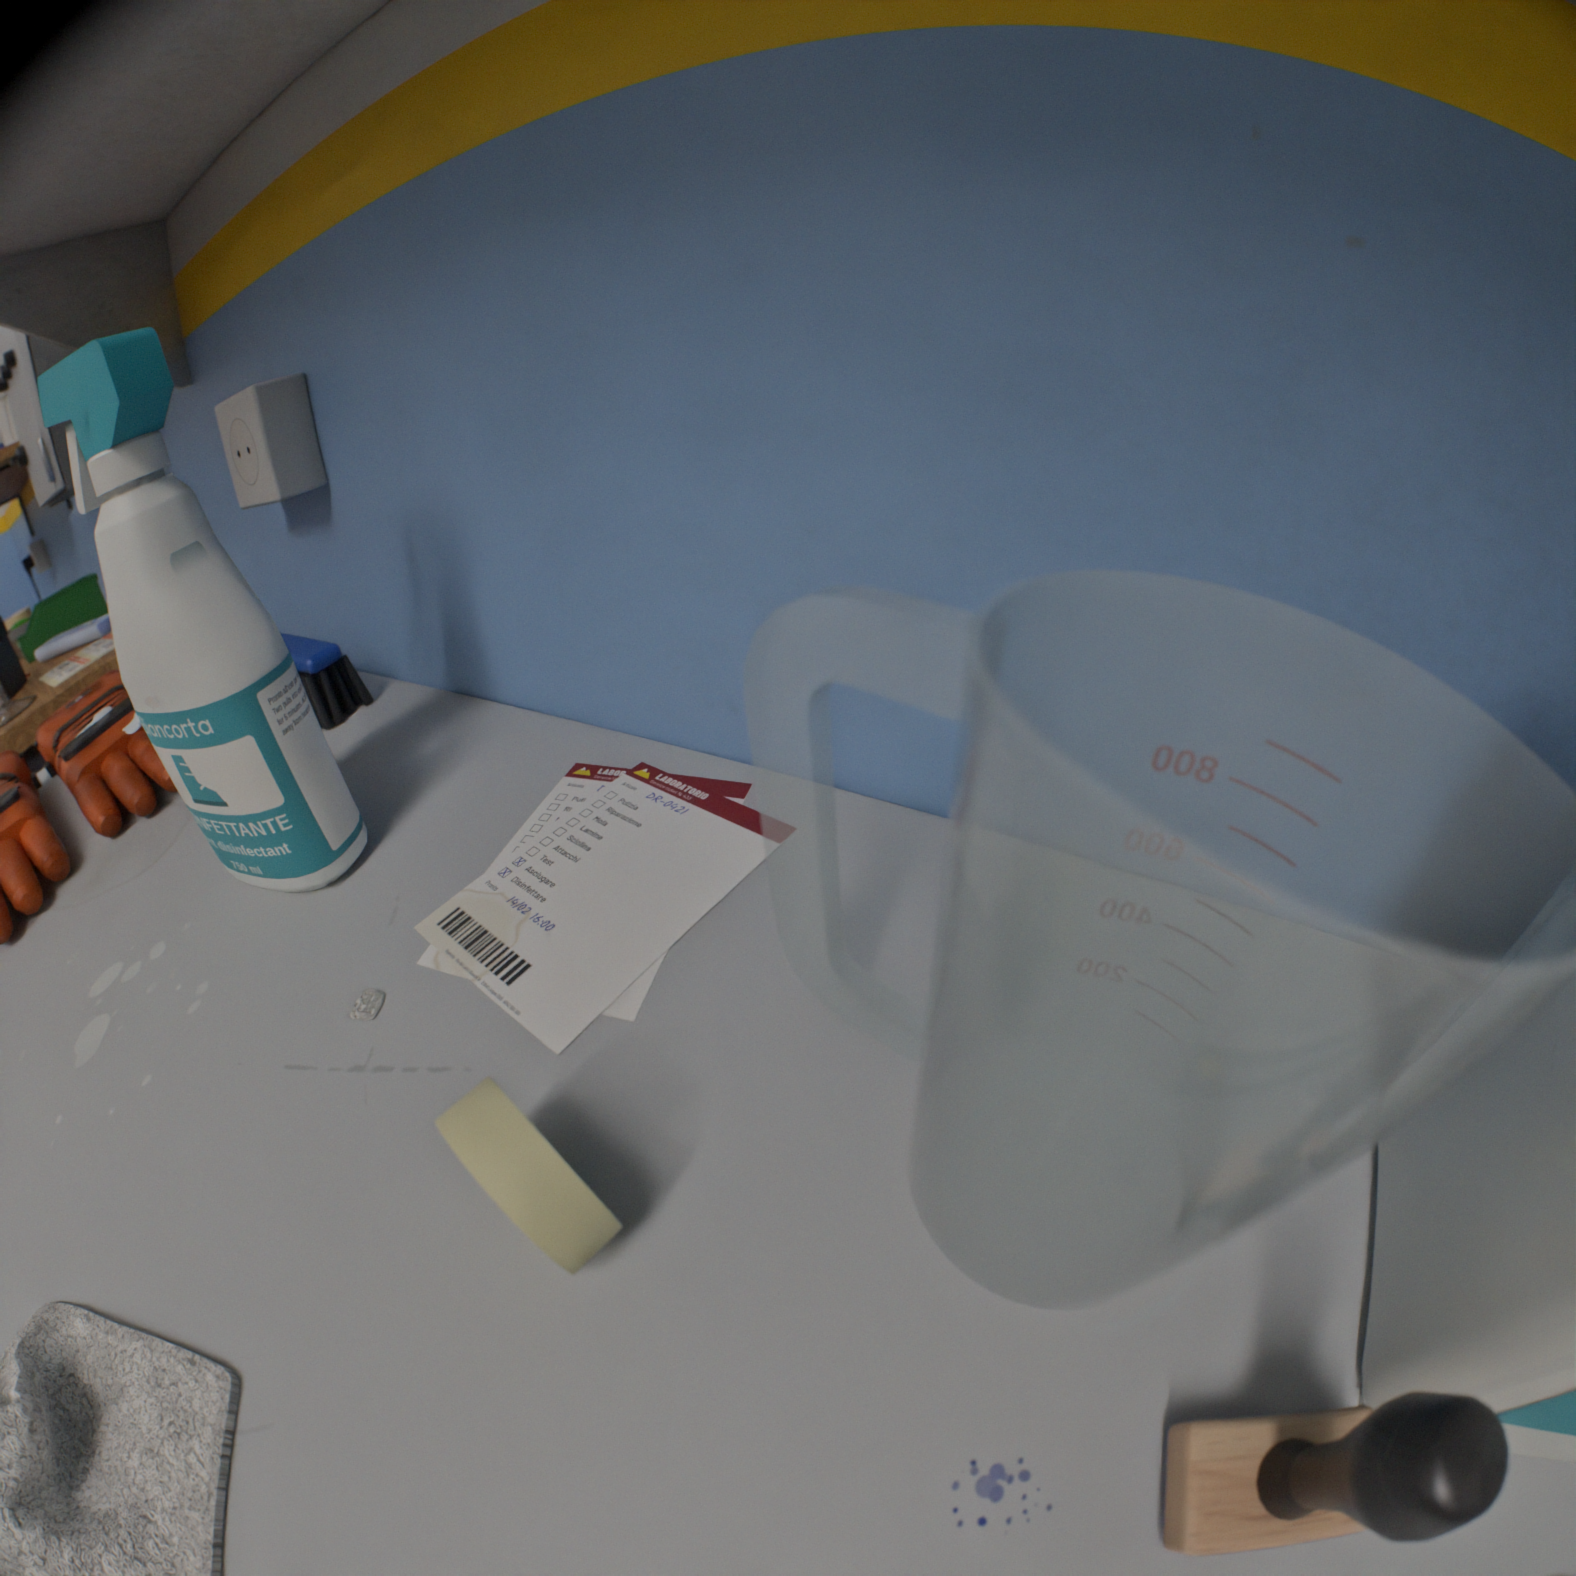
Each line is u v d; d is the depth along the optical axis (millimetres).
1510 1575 70
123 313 216
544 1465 117
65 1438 66
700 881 278
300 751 227
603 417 249
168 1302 118
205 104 107
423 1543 94
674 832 301
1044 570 230
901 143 143
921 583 252
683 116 149
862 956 253
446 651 391
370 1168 171
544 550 309
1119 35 96
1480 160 76
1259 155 109
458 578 344
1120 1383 141
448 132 161
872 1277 165
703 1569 103
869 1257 169
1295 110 94
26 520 751
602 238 191
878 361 200
